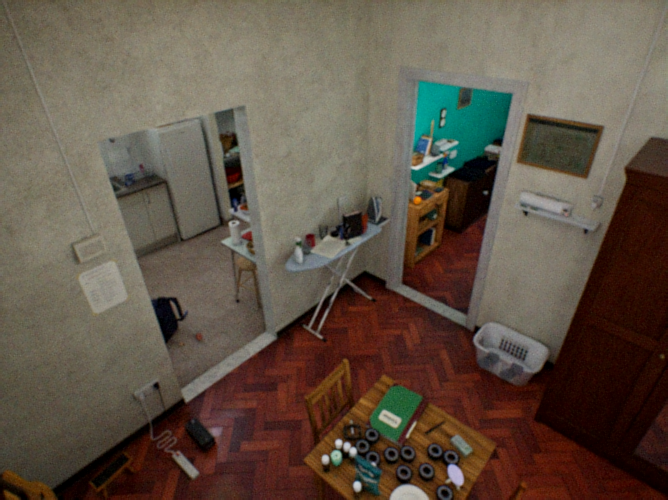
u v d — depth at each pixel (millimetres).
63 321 2361
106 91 2104
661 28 2171
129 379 2836
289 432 3077
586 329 2516
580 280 3017
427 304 4248
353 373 3525
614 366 2491
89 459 2828
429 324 4002
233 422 3159
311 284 3998
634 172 1994
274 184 3179
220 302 4356
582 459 2851
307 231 3669
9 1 1721
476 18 2767
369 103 3655
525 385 3378
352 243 3617
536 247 3144
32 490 2379
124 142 4999
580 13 2377
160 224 5108
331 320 4083
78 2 1891
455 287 4471
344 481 2037
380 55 3381
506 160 3015
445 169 5022
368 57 3447
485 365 3410
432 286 4495
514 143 2921
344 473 2070
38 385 2386
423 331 3924
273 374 3537
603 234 2781
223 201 5526
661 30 2174
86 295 2404
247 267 4102
